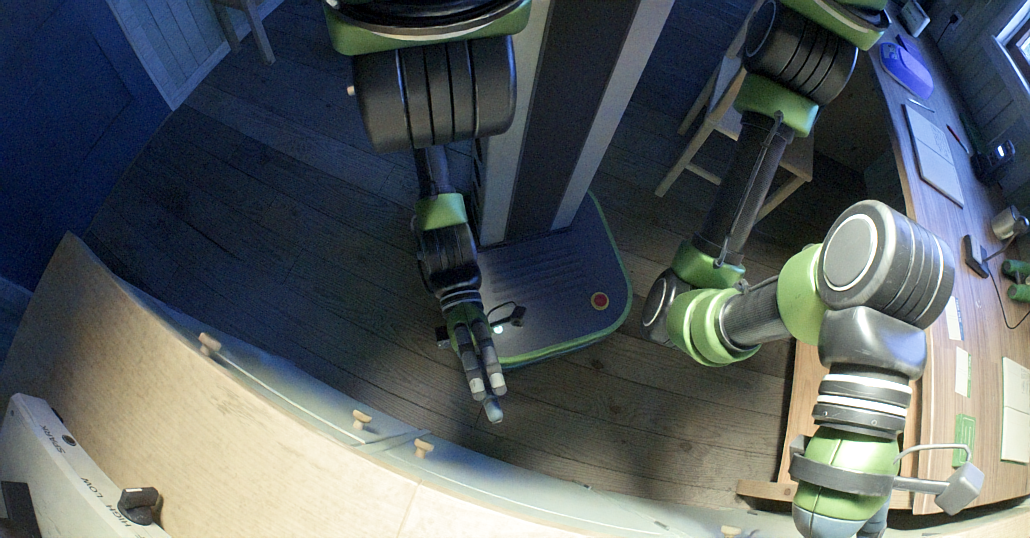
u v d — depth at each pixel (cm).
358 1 21.1
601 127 75.4
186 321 50.2
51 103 75.0
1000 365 56.3
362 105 26.6
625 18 53.7
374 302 117.8
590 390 114.7
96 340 25.8
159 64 121.1
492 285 101.8
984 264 69.2
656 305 50.7
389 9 21.3
